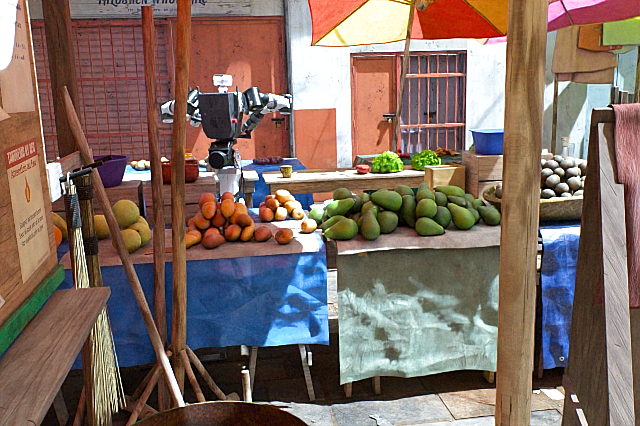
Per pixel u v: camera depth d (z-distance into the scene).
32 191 1.298
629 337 1.641
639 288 1.804
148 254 2.638
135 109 7.445
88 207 1.649
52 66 1.758
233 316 2.685
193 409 1.715
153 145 2.430
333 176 4.789
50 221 1.417
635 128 1.749
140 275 2.619
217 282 2.666
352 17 6.083
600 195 1.731
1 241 1.109
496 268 2.877
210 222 2.893
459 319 2.885
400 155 6.673
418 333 2.864
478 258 2.861
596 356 2.073
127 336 2.630
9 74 1.200
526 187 0.805
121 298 2.613
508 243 0.829
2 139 1.143
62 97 1.683
